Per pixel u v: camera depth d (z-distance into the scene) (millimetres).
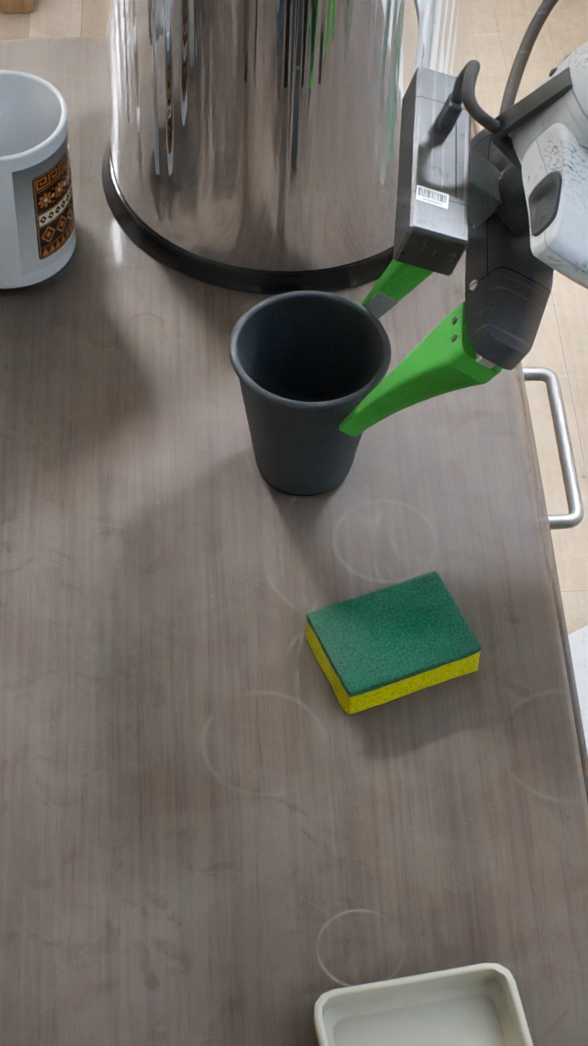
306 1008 951
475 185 962
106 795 1021
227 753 1039
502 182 975
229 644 1082
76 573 1109
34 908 979
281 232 1212
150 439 1171
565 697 1068
